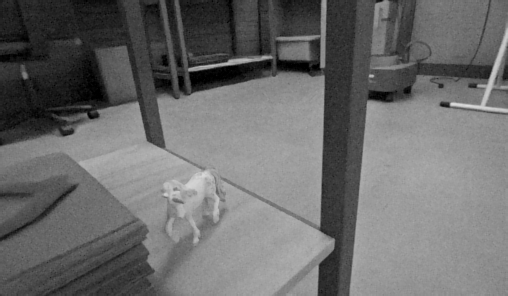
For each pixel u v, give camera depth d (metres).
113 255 0.214
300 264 0.323
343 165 0.317
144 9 2.427
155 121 0.709
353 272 0.548
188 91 2.202
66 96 2.189
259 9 3.188
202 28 2.843
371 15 0.273
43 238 0.207
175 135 1.359
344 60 0.278
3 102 1.948
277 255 0.338
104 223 0.223
